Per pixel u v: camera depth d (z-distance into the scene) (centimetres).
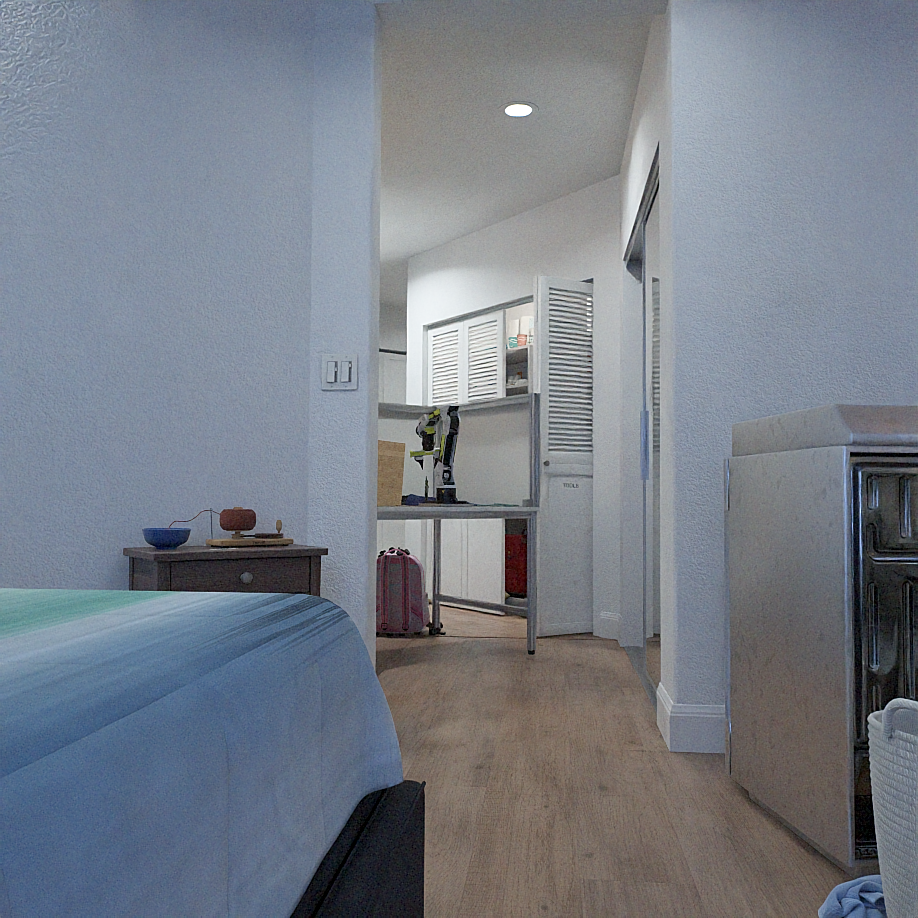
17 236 236.1
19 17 238.1
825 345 270.3
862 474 179.7
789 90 274.7
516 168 483.0
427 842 196.3
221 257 269.6
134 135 255.2
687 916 162.3
